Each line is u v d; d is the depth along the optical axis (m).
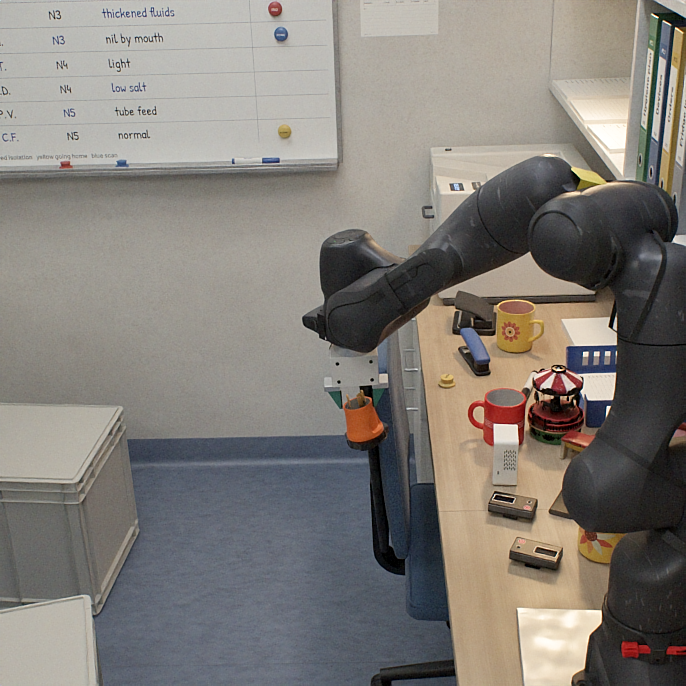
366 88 2.970
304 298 3.246
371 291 1.492
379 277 1.484
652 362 1.250
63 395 3.406
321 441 3.459
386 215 3.127
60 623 2.161
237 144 3.030
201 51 2.921
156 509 3.275
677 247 1.247
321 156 3.040
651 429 1.265
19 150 3.050
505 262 1.429
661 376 1.250
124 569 3.008
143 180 3.096
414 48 2.921
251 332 3.298
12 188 3.114
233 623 2.783
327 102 2.974
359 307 1.511
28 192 3.118
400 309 1.473
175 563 3.025
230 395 3.395
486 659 1.555
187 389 3.389
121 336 3.312
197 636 2.742
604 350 2.348
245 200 3.116
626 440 1.278
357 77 2.957
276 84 2.956
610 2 2.840
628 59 2.903
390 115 3.001
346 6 2.877
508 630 1.610
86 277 3.230
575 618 1.614
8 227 3.166
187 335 3.307
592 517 1.286
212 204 3.123
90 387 3.392
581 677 1.488
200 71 2.944
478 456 2.065
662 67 1.846
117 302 3.263
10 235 3.176
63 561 2.768
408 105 2.988
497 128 3.011
